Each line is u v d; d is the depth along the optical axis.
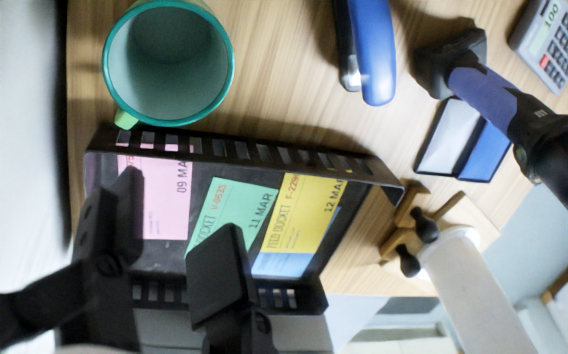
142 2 0.205
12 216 0.293
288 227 0.462
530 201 1.384
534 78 0.303
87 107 0.364
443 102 0.339
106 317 0.085
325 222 0.455
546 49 0.262
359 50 0.265
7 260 0.289
